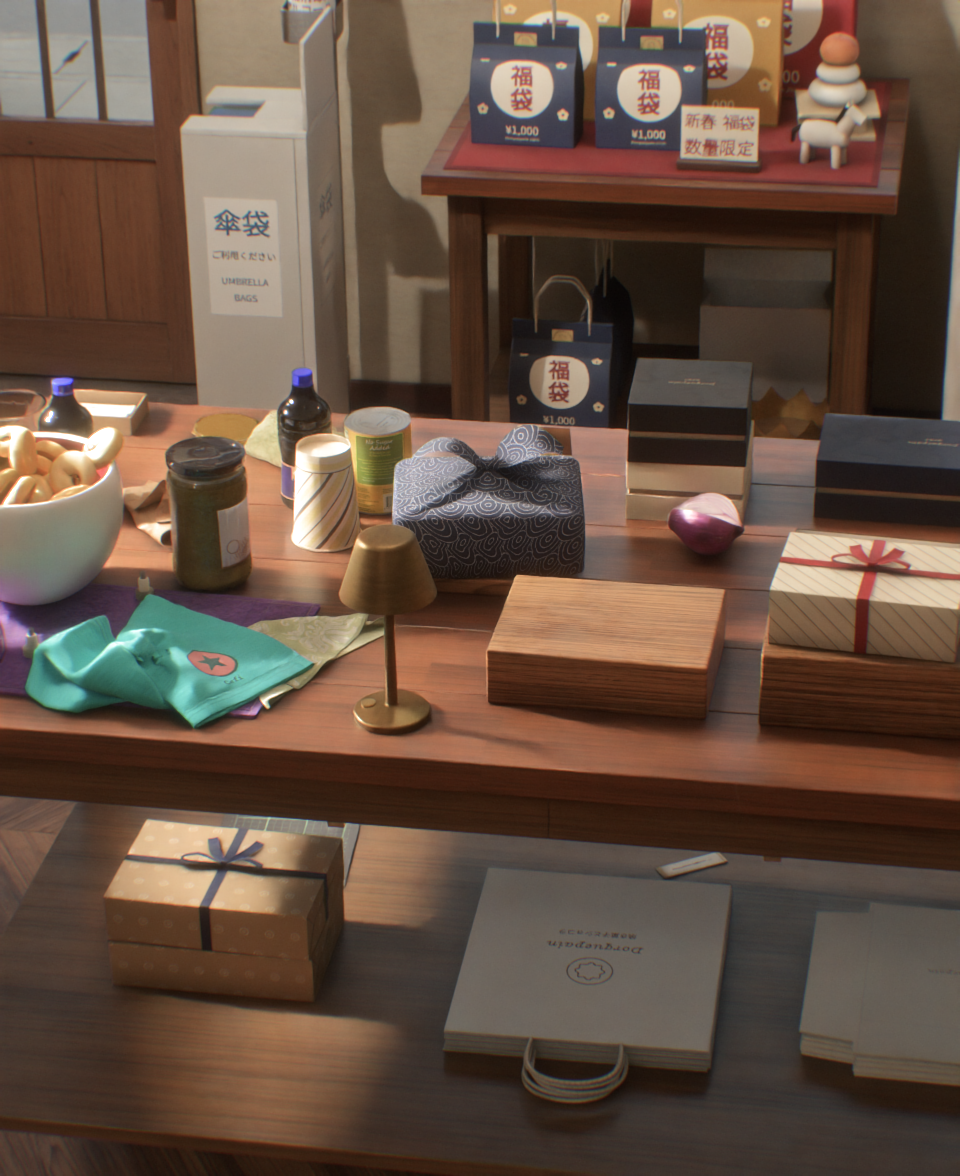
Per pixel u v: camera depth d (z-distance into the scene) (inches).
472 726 109.61
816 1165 117.45
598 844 139.64
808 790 105.21
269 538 124.54
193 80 200.93
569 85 176.49
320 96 174.28
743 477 123.88
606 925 131.50
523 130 178.36
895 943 129.56
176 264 210.32
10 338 215.55
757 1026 126.09
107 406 136.62
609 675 109.61
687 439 123.47
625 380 195.11
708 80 180.75
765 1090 121.98
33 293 213.83
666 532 124.46
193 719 109.61
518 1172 117.78
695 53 175.69
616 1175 117.07
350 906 135.10
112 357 214.82
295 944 126.75
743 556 122.26
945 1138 118.89
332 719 110.26
